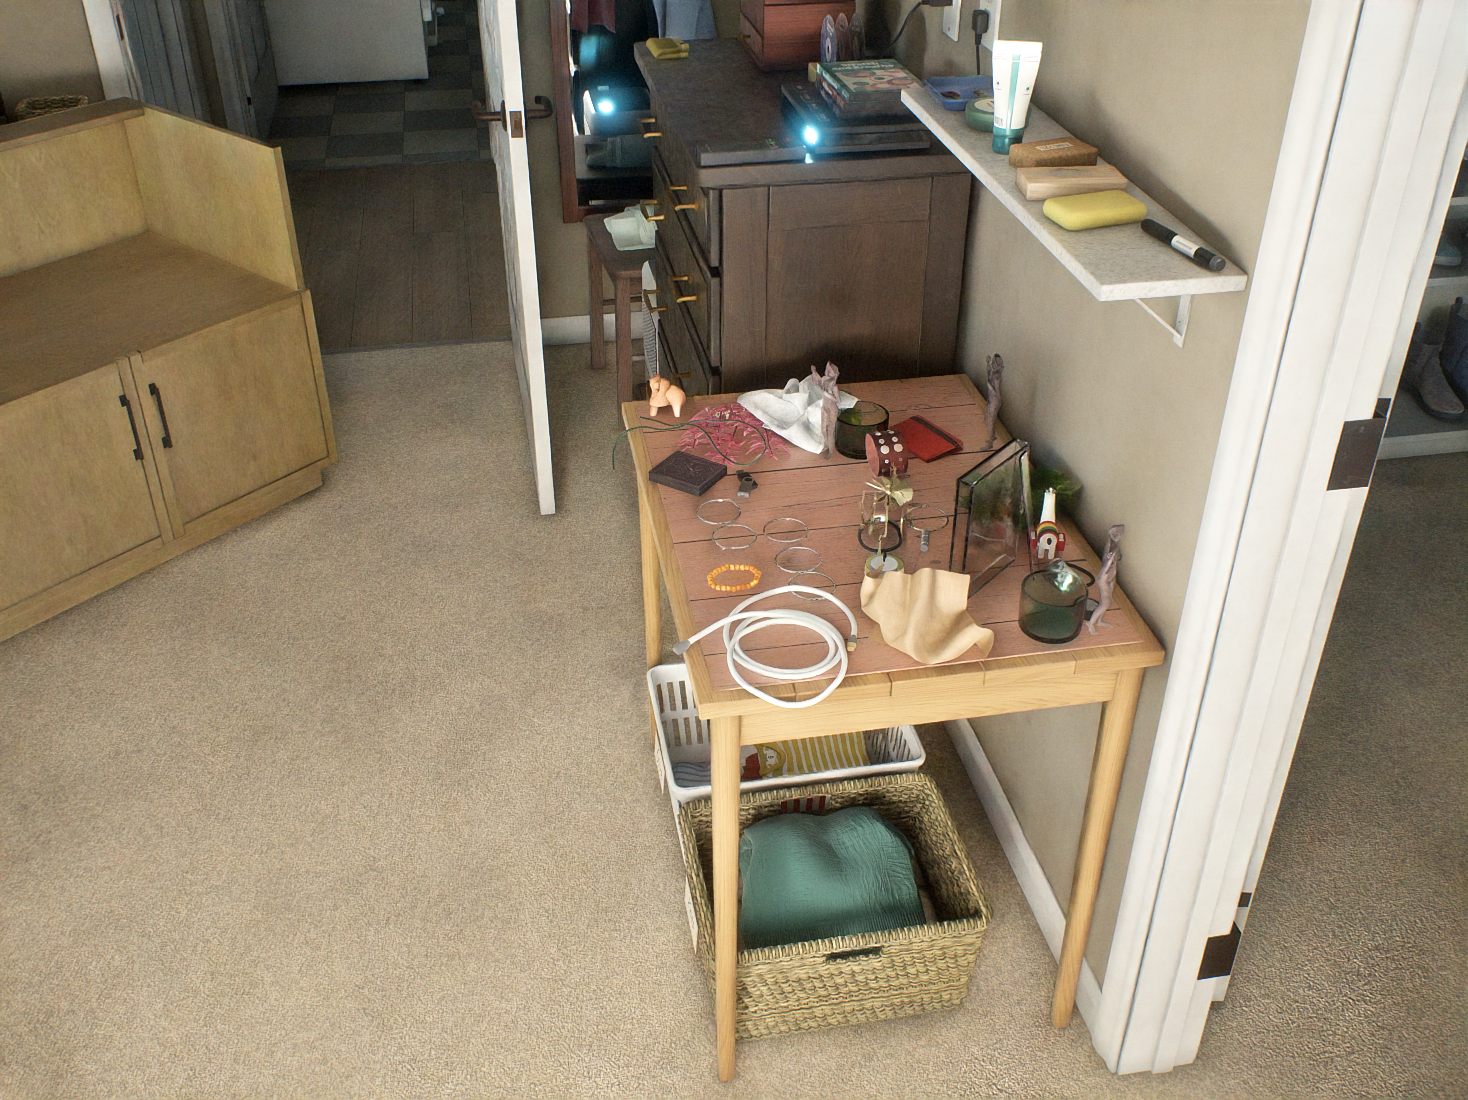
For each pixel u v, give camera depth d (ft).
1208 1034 7.220
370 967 7.568
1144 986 6.666
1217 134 5.203
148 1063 7.064
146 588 10.511
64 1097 6.901
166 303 10.452
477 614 10.244
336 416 12.773
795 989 6.967
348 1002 7.377
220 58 17.324
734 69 8.842
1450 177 4.985
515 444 12.347
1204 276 5.067
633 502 11.543
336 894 7.999
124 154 11.284
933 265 7.883
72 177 11.018
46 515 9.590
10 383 9.360
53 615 10.213
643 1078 6.996
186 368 10.049
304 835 8.386
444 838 8.367
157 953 7.644
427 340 14.115
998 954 7.649
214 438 10.436
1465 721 9.271
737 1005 6.961
